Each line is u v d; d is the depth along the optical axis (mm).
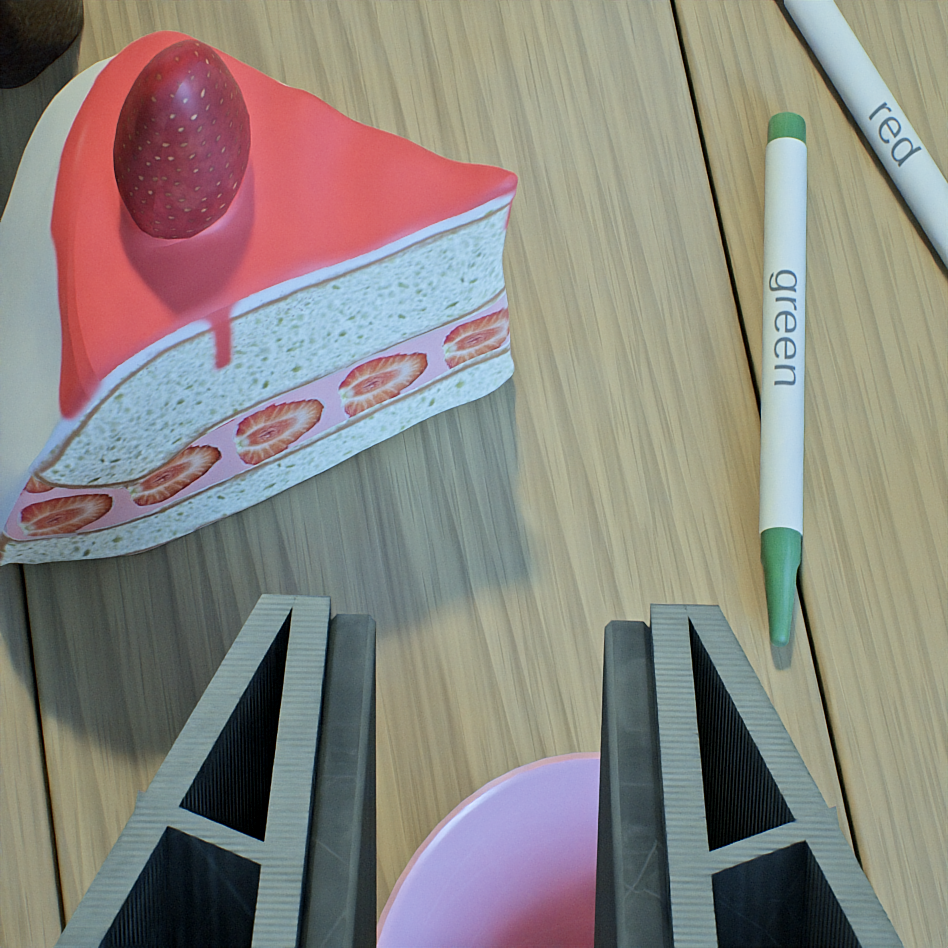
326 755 113
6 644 542
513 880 450
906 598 541
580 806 436
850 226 567
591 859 451
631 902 106
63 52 583
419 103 579
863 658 537
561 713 535
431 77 580
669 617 120
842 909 104
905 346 558
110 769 534
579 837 445
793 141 564
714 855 107
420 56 582
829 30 572
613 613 541
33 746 536
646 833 109
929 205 560
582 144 574
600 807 122
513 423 555
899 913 521
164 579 546
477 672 538
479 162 574
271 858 106
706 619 120
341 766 112
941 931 520
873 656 537
